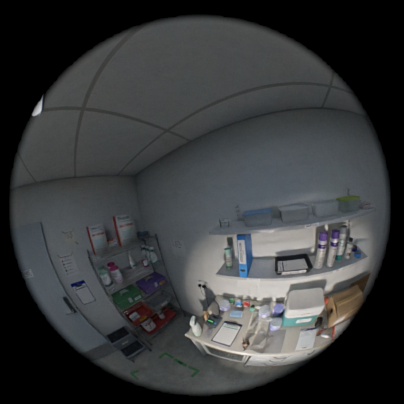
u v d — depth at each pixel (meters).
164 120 0.604
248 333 0.458
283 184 0.644
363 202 0.186
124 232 1.147
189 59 0.195
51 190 0.532
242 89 0.387
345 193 0.358
